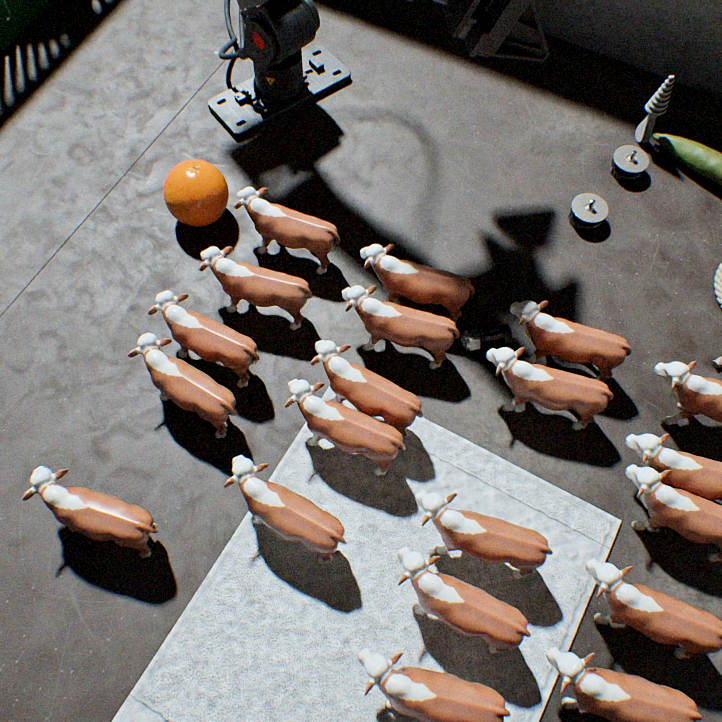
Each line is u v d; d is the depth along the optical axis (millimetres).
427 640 686
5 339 821
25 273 861
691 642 636
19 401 788
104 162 939
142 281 860
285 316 844
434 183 938
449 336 763
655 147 975
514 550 658
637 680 622
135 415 784
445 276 790
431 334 763
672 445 785
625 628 699
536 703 665
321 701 661
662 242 905
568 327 764
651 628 641
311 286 863
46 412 783
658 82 1030
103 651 678
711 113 1006
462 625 635
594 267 886
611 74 1035
